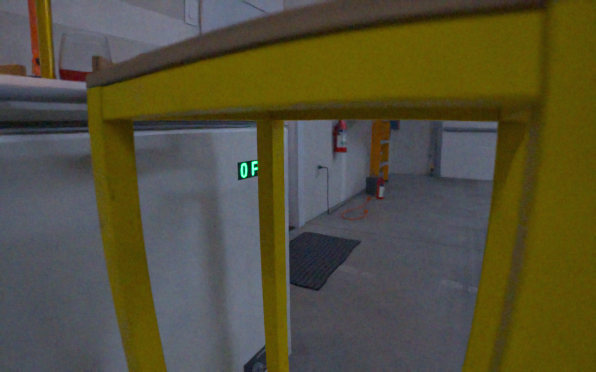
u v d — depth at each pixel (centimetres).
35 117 31.8
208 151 57.9
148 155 46.2
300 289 144.4
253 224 72.5
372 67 13.4
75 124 36.9
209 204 59.2
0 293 29.3
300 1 27.8
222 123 62.9
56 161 34.0
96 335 39.3
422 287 143.3
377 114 43.5
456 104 13.7
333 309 127.3
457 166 462.6
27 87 27.0
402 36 12.5
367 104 15.5
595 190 9.4
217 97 18.9
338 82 14.4
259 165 56.5
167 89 21.8
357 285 147.7
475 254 179.0
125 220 31.9
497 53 10.6
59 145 34.1
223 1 161.4
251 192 70.9
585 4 8.8
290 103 16.1
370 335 109.1
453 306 125.2
